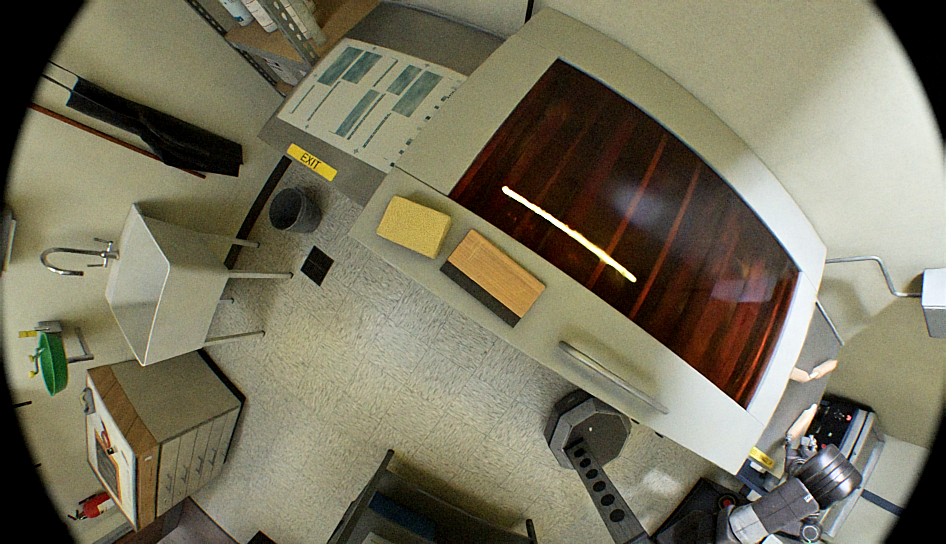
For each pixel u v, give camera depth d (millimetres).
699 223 508
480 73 458
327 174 557
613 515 681
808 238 443
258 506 1427
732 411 429
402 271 444
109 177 508
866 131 193
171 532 1386
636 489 1433
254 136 1139
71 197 381
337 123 560
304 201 1296
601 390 434
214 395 1239
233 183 1185
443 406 1467
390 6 579
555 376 1471
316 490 1440
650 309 543
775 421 523
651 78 458
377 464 1451
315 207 1436
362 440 1458
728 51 315
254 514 1423
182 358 1231
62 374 351
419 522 1183
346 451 1454
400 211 412
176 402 965
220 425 1186
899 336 325
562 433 1230
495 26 619
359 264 1499
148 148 623
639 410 432
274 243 1507
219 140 911
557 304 441
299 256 1503
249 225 1475
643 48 445
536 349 438
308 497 1437
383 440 1458
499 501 1438
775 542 628
